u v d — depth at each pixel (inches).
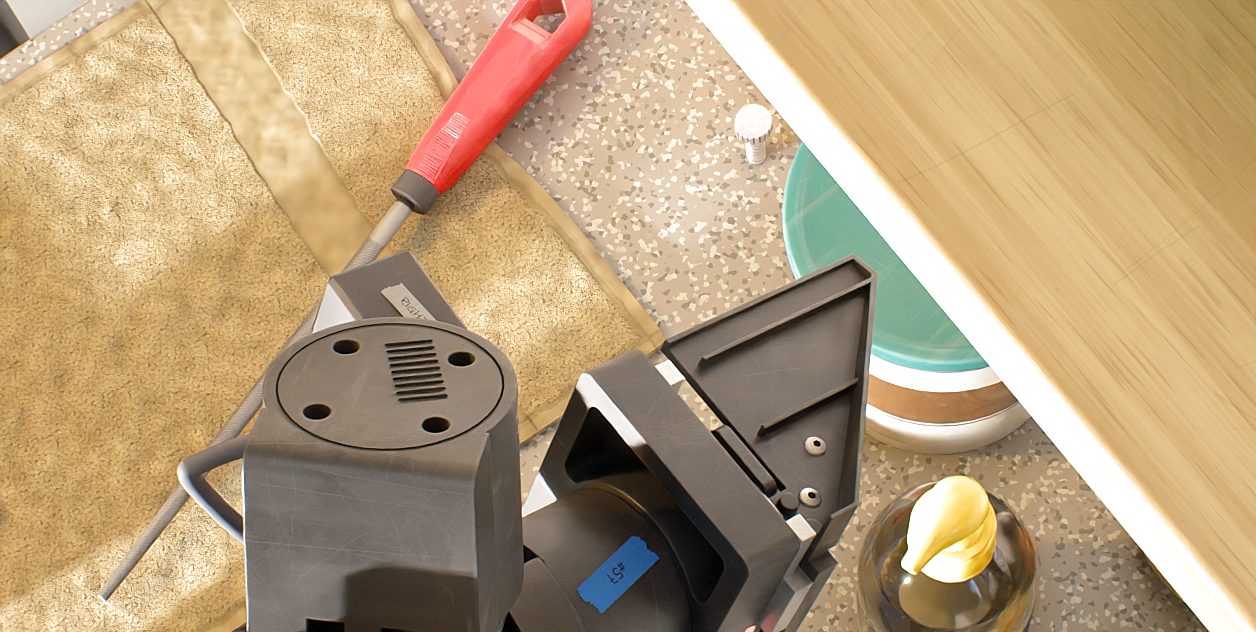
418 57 44.67
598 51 44.61
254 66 44.86
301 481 24.51
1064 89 20.71
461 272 43.23
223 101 44.67
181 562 41.85
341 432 24.73
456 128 43.21
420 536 24.60
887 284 37.34
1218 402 19.71
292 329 43.11
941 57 20.89
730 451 28.55
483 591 25.08
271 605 25.29
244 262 43.60
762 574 27.50
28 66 45.38
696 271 43.07
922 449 41.41
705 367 29.28
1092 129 20.57
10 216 44.23
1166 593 40.57
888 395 39.24
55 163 44.52
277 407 25.05
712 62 44.37
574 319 42.79
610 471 29.02
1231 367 19.80
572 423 28.78
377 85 44.55
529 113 44.30
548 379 42.46
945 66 20.86
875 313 37.20
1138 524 19.91
